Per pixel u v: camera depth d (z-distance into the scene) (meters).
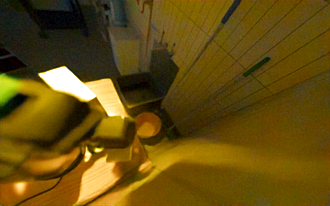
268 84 0.477
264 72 0.473
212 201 0.075
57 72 0.319
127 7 1.374
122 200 0.173
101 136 0.160
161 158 0.393
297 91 0.278
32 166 0.220
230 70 0.591
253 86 0.527
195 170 0.138
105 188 0.318
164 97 1.416
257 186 0.067
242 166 0.094
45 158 0.241
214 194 0.079
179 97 1.115
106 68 1.710
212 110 0.803
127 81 1.486
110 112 0.498
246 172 0.084
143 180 0.225
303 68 0.380
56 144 0.119
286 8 0.365
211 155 0.161
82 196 0.336
